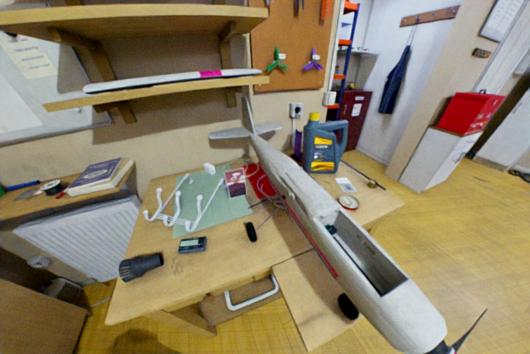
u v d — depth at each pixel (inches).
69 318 30.01
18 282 31.46
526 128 70.88
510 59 56.56
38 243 26.05
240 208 24.12
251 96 30.20
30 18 10.12
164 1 18.33
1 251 27.44
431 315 6.52
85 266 33.39
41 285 35.88
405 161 72.11
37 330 24.04
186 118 28.19
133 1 17.27
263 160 20.67
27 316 23.36
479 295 36.00
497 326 30.49
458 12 42.01
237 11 15.01
